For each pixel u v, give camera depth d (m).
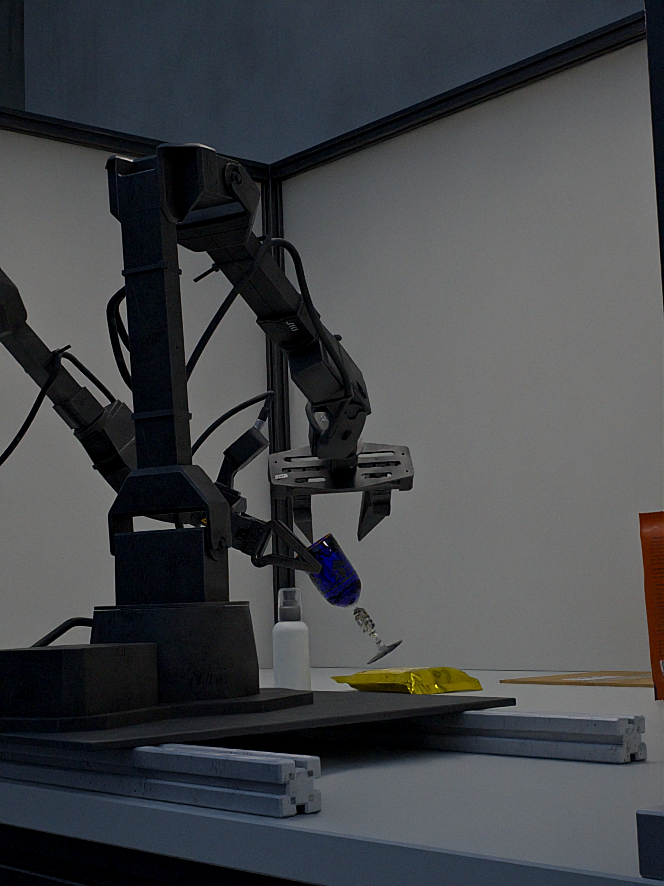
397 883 0.680
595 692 1.663
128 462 1.580
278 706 1.070
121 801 0.867
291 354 1.337
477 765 0.982
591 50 2.118
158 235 1.137
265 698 1.068
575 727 0.986
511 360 2.250
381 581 2.456
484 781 0.895
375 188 2.515
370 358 2.504
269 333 1.333
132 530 1.177
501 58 2.443
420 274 2.417
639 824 0.577
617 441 2.084
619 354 2.089
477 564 2.286
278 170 2.682
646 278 2.058
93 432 1.571
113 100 3.359
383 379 2.476
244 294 1.297
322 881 0.721
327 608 2.561
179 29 3.170
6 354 2.331
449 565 2.333
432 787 0.875
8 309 1.497
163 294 1.135
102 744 0.867
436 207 2.395
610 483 2.090
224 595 1.125
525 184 2.245
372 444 1.513
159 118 3.211
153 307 1.140
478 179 2.324
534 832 0.695
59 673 0.950
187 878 0.827
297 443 2.647
